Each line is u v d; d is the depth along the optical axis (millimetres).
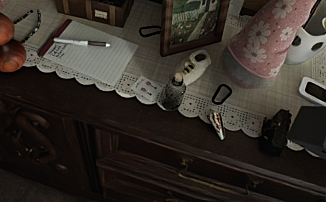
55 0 779
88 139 771
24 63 667
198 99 661
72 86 649
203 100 661
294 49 671
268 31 558
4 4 756
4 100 759
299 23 541
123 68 678
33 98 630
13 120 859
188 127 625
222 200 814
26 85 640
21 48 634
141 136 613
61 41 694
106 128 621
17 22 728
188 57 678
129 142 748
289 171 594
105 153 803
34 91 634
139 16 775
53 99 628
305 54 676
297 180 588
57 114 679
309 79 706
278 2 536
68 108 624
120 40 720
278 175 591
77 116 624
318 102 673
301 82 699
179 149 608
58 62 670
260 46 573
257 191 767
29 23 730
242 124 640
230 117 645
